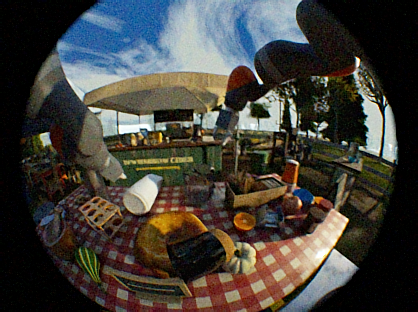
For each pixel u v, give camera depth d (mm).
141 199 295
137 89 1259
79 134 112
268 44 164
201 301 79
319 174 2284
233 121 431
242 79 343
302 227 223
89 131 137
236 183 419
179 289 82
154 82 1281
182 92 3310
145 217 314
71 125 89
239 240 244
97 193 276
